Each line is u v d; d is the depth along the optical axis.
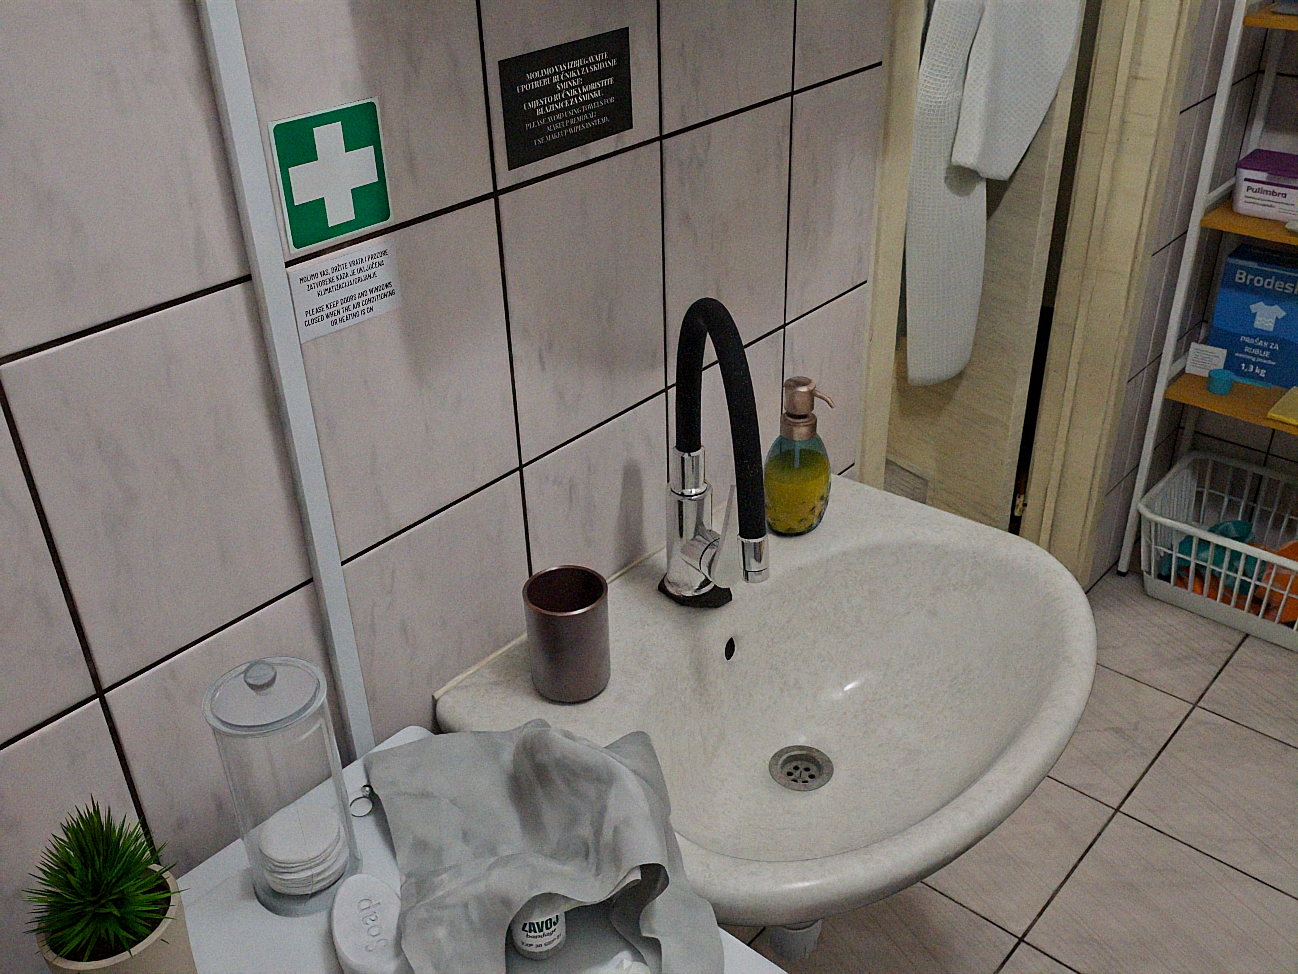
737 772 1.264
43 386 0.768
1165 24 1.974
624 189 1.112
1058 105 2.097
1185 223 2.324
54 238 0.743
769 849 1.161
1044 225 2.212
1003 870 1.996
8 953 0.885
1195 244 2.288
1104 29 2.040
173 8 0.752
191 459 0.865
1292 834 2.047
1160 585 2.576
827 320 1.454
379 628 1.060
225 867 0.935
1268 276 2.367
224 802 0.992
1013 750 1.070
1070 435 2.391
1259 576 2.541
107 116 0.743
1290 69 2.314
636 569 1.310
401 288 0.956
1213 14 2.077
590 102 1.042
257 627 0.959
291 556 0.961
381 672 1.080
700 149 1.175
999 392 2.409
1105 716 2.300
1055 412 2.392
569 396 1.148
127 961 0.778
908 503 1.410
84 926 0.784
